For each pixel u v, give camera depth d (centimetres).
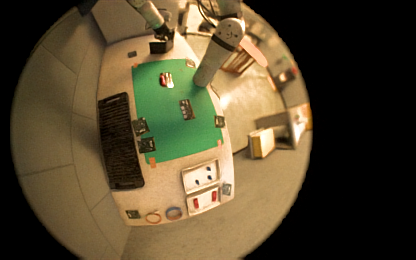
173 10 29.6
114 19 28.8
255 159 68.1
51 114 14.1
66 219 9.0
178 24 151.8
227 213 29.5
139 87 39.7
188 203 32.3
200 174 34.3
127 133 34.2
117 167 32.2
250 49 68.3
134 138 36.7
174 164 35.4
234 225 20.3
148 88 39.6
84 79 29.3
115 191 33.2
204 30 145.2
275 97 140.6
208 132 37.0
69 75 20.0
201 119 37.8
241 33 9.4
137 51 44.1
